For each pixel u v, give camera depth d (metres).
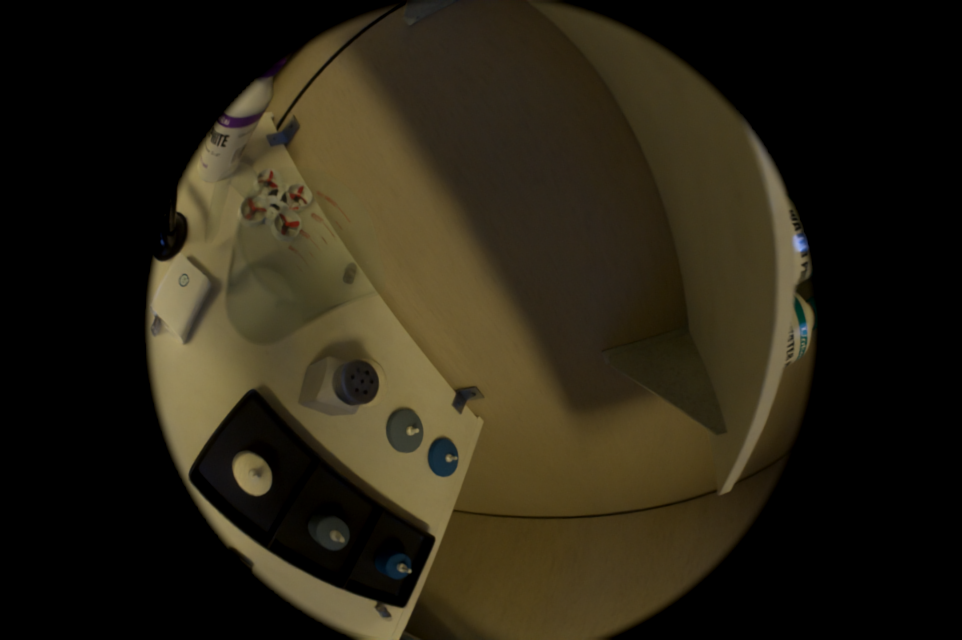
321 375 0.222
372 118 0.241
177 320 0.116
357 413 0.298
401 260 0.353
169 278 0.108
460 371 0.451
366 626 0.148
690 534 0.459
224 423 0.145
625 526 0.636
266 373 0.216
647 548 0.521
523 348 0.386
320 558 0.174
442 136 0.244
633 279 0.282
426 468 0.359
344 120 0.246
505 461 0.606
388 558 0.221
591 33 0.092
